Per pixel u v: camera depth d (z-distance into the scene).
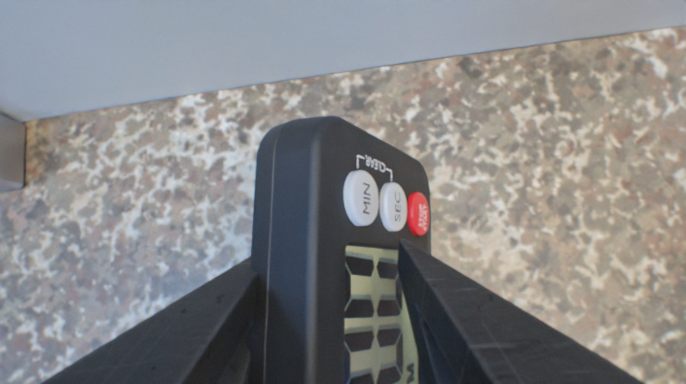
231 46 0.125
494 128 0.144
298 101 0.151
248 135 0.149
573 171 0.140
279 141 0.087
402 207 0.105
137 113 0.154
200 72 0.138
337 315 0.080
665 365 0.126
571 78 0.146
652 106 0.142
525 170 0.141
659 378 0.126
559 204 0.138
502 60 0.149
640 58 0.146
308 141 0.083
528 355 0.055
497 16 0.127
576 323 0.130
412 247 0.095
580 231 0.136
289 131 0.087
